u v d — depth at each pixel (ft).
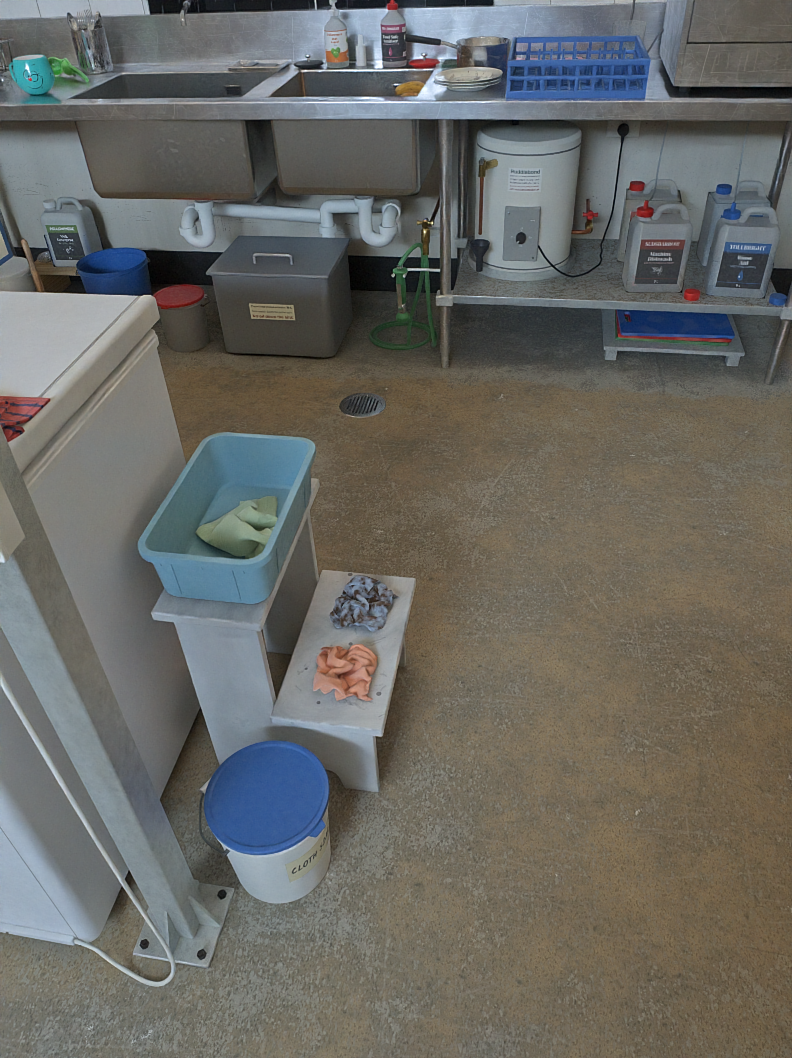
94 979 4.406
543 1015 4.182
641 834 4.936
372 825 5.057
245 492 5.079
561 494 7.596
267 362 9.865
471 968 4.376
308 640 5.193
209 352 10.134
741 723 5.532
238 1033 4.173
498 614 6.425
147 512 4.623
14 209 11.549
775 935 4.441
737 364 9.318
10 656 3.458
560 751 5.420
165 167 8.720
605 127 9.530
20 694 3.551
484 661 6.055
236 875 4.838
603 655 6.053
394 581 5.587
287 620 5.929
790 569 6.687
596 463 7.959
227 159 8.548
